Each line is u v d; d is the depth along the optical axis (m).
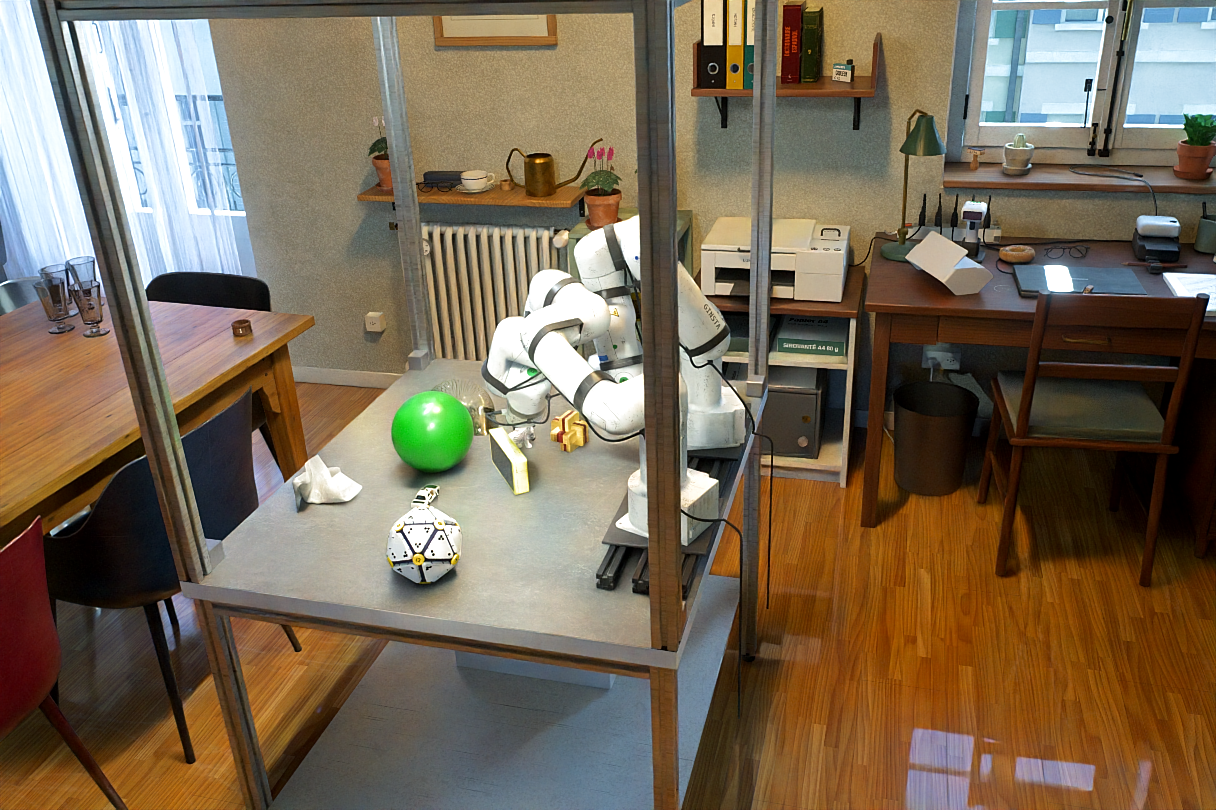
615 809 1.998
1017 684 2.602
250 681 2.724
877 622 2.842
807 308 3.252
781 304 3.292
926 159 3.422
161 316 3.002
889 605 2.907
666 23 1.193
